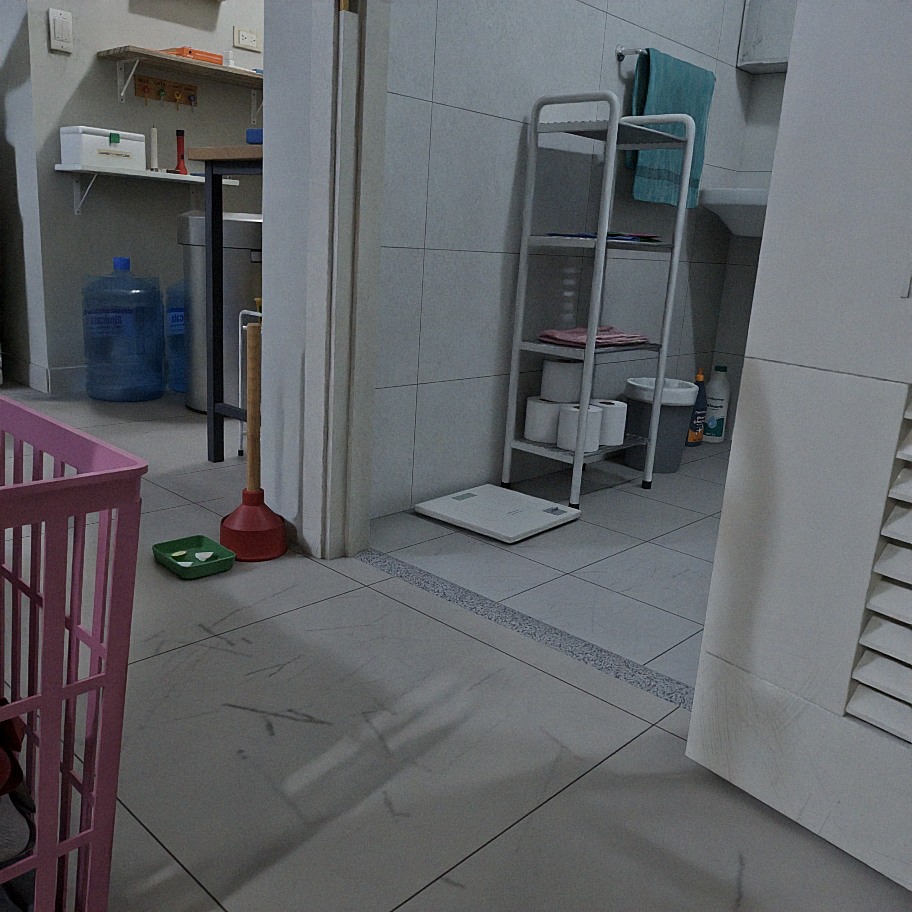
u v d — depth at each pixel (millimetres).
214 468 2222
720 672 1015
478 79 1855
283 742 1063
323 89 1459
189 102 3127
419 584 1563
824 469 885
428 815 947
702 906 841
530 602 1524
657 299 2607
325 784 988
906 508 849
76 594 685
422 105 1755
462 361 2016
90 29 2836
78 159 2754
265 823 917
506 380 2153
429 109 1771
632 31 2222
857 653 884
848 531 872
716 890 863
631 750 1095
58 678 592
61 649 587
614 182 2245
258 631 1348
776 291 906
